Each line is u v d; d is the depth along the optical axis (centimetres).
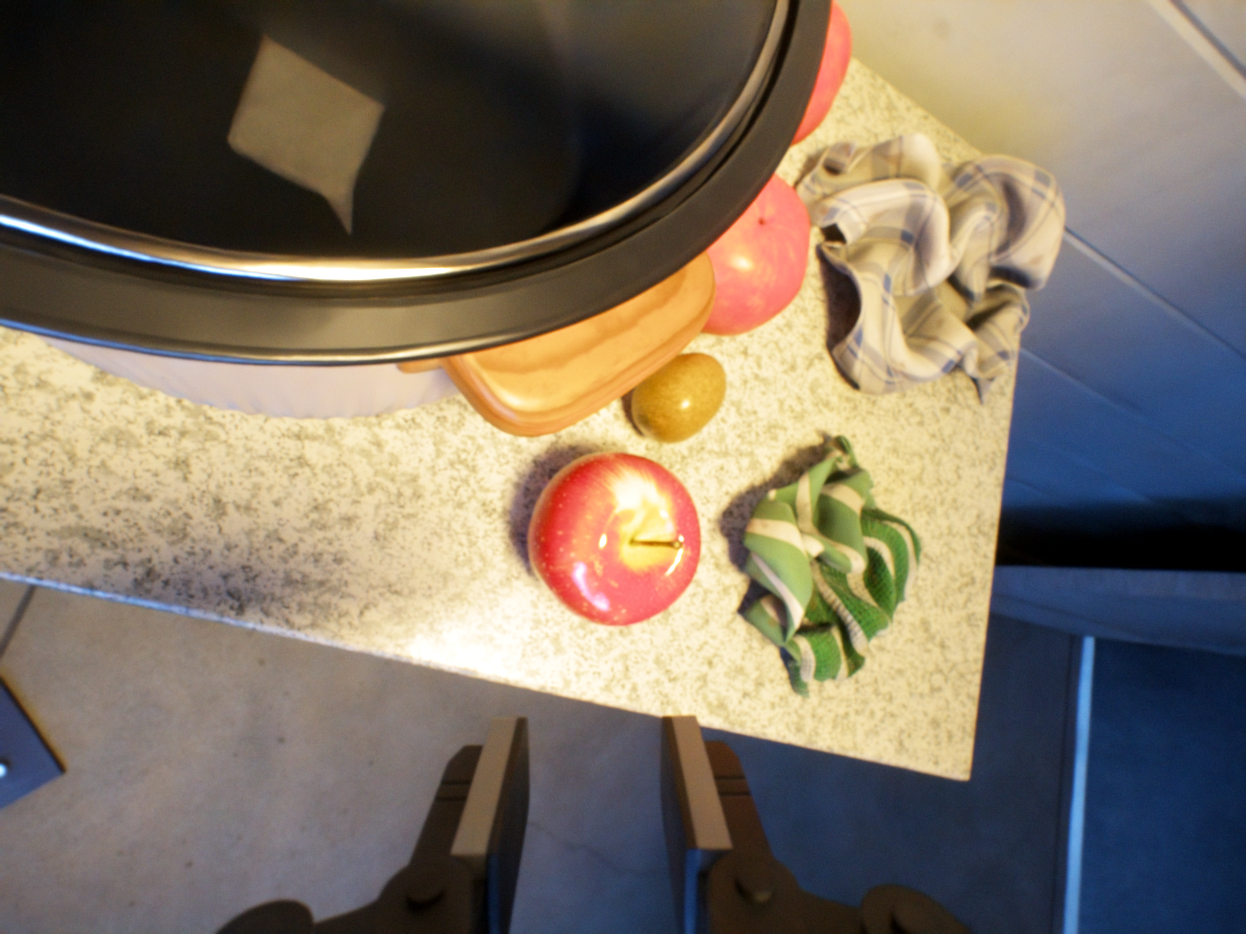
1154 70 40.9
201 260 10.8
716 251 27.6
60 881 87.2
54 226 10.0
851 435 38.5
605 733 121.2
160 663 94.0
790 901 7.8
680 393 28.4
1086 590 103.4
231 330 11.0
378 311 11.9
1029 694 172.4
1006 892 160.2
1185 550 126.1
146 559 23.4
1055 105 44.6
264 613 24.8
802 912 7.6
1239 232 51.0
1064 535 136.8
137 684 92.7
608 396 17.8
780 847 134.4
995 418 44.4
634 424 32.4
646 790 123.3
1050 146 47.7
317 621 25.5
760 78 16.6
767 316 30.5
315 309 11.5
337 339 11.7
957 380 43.2
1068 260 58.5
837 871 139.7
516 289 13.1
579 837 116.9
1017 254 39.5
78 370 23.2
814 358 38.0
